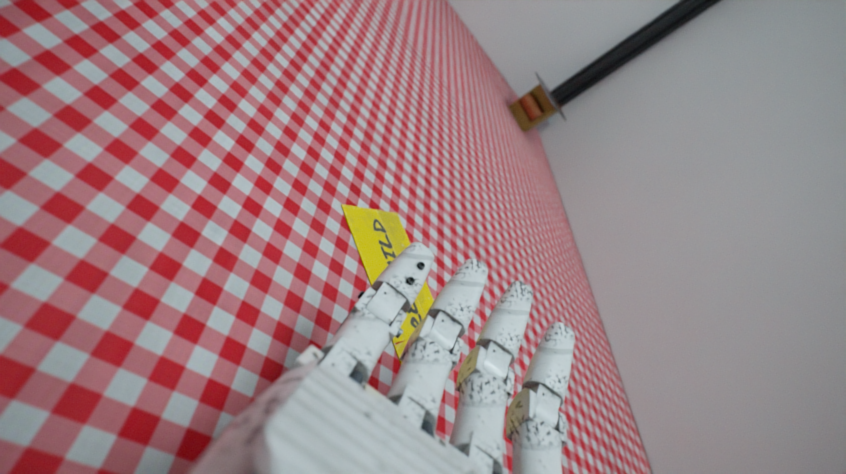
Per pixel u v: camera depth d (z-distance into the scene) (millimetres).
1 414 90
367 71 330
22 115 121
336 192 222
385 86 344
